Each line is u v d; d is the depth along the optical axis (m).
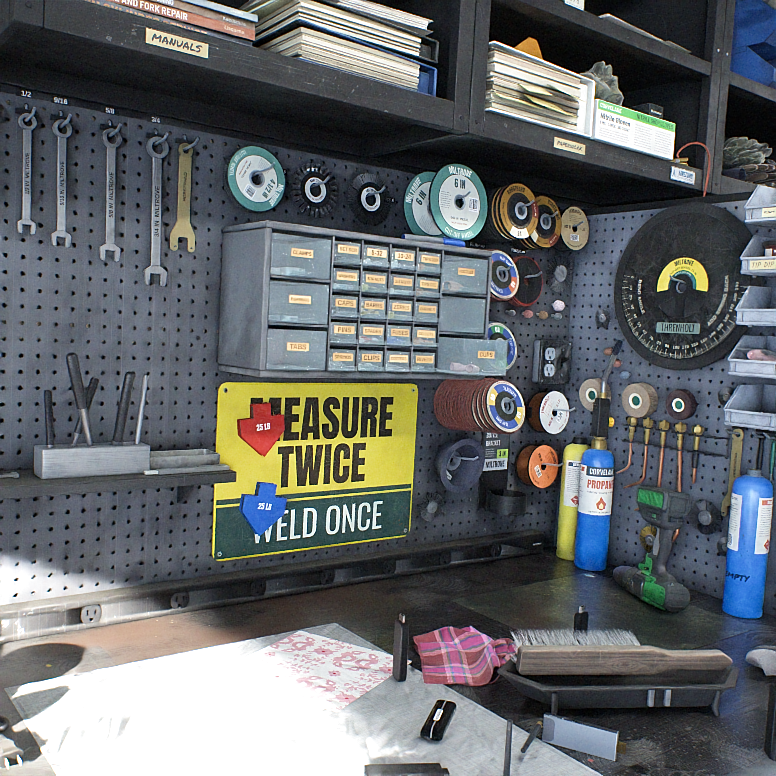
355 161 1.637
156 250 1.394
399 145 1.532
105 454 1.301
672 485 1.819
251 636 1.379
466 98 1.390
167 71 1.255
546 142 1.512
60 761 0.962
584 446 1.954
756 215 1.536
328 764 0.987
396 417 1.753
